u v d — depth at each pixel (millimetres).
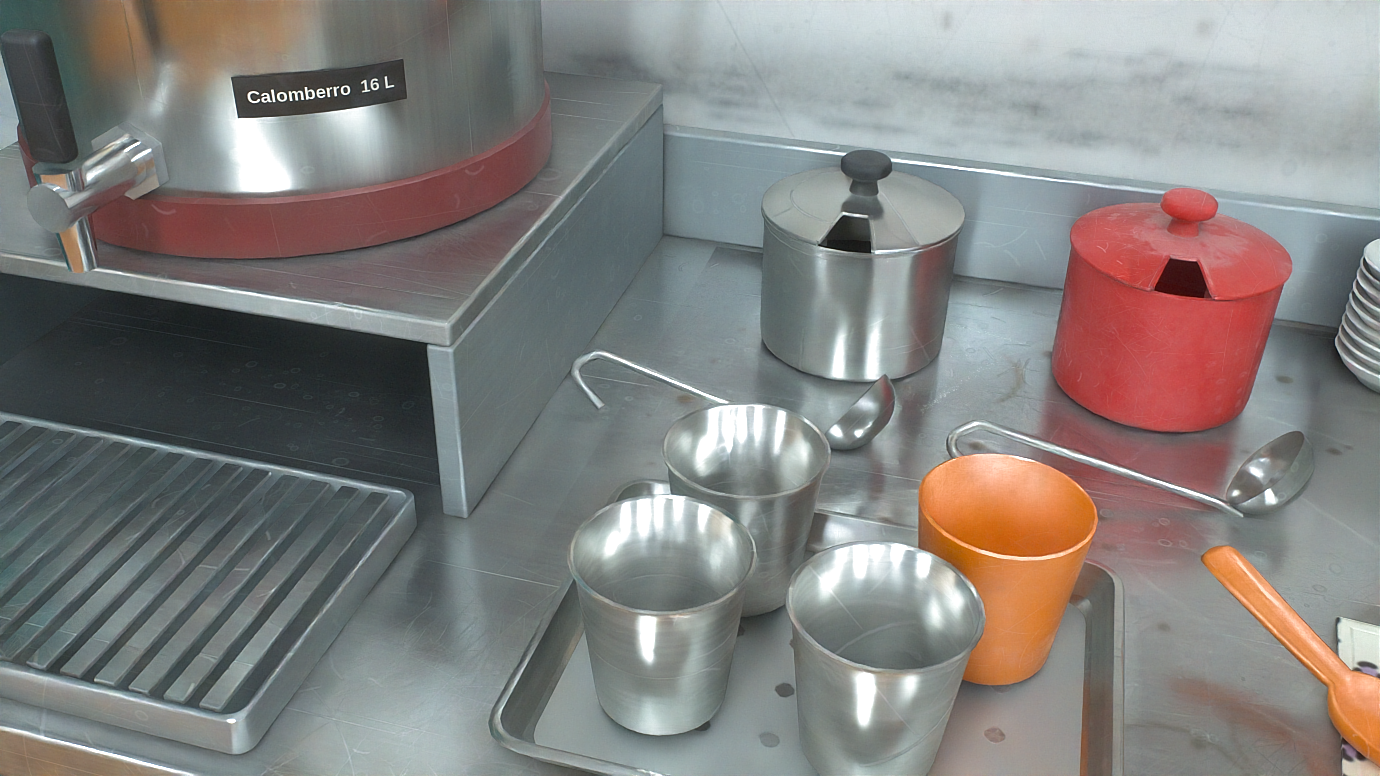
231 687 543
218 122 623
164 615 579
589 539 545
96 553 637
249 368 794
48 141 576
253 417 750
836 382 791
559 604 594
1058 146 866
